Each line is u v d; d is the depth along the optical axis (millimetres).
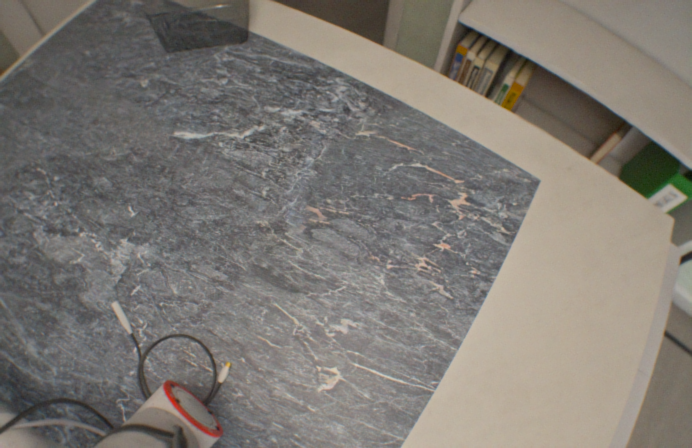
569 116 1063
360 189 549
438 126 599
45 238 496
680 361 1254
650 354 475
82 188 531
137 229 510
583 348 474
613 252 532
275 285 491
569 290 506
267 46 654
